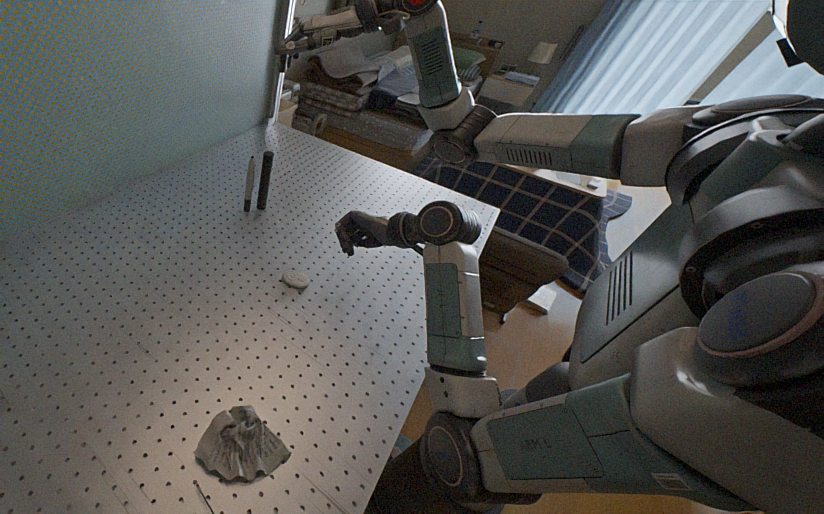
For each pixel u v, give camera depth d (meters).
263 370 0.587
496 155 0.630
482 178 2.132
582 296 1.784
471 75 3.130
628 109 2.804
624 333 0.334
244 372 0.582
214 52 0.997
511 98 3.086
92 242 0.798
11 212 0.768
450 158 0.708
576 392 0.297
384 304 0.713
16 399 0.527
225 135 1.225
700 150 0.351
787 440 0.181
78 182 0.861
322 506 0.450
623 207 2.415
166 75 0.908
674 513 1.093
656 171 0.452
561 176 1.962
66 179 0.832
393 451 0.972
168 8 0.820
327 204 0.974
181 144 1.076
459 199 1.038
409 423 1.250
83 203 0.903
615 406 0.261
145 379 0.563
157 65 0.872
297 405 0.546
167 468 0.471
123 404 0.531
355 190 1.039
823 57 0.200
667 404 0.219
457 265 0.483
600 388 0.276
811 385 0.165
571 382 0.390
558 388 0.462
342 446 0.506
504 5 3.132
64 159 0.803
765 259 0.214
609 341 0.350
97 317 0.646
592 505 1.095
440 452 0.439
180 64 0.925
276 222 0.897
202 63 0.982
